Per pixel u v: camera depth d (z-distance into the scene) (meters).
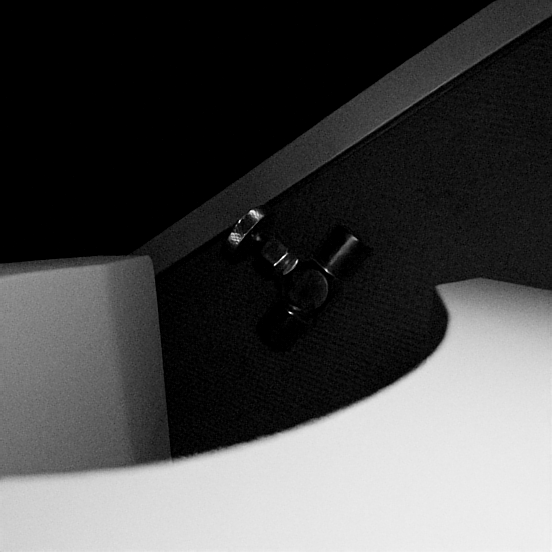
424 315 0.199
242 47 1.107
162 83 1.195
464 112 0.192
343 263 0.191
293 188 0.223
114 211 1.261
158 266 0.250
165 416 0.111
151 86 1.208
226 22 1.123
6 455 0.060
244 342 0.232
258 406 0.229
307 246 0.218
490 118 0.188
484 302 0.053
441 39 0.194
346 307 0.212
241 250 0.206
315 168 0.215
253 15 1.095
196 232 0.240
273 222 0.215
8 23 1.407
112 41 1.254
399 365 0.203
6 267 0.069
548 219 0.181
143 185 1.223
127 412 0.084
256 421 0.230
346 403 0.212
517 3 0.182
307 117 1.048
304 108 1.051
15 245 1.404
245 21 1.103
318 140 0.215
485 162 0.189
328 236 0.195
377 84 0.204
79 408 0.072
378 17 0.985
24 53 1.381
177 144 1.181
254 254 0.229
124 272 0.082
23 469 0.063
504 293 0.064
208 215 0.237
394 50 0.974
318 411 0.217
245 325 0.231
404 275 0.202
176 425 0.248
